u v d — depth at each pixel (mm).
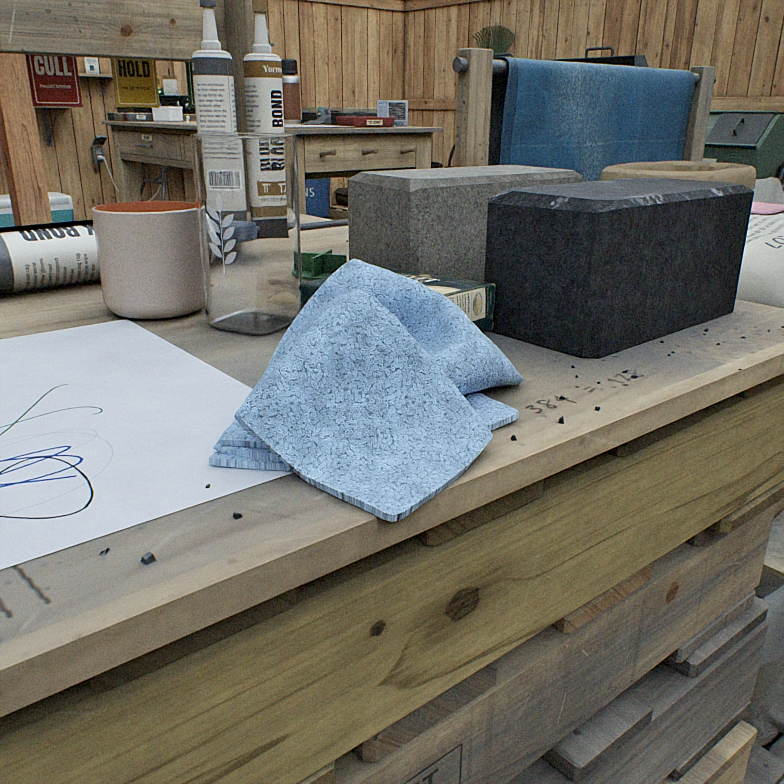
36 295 636
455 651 373
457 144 1500
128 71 1140
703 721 649
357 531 292
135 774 268
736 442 519
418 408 340
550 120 1608
